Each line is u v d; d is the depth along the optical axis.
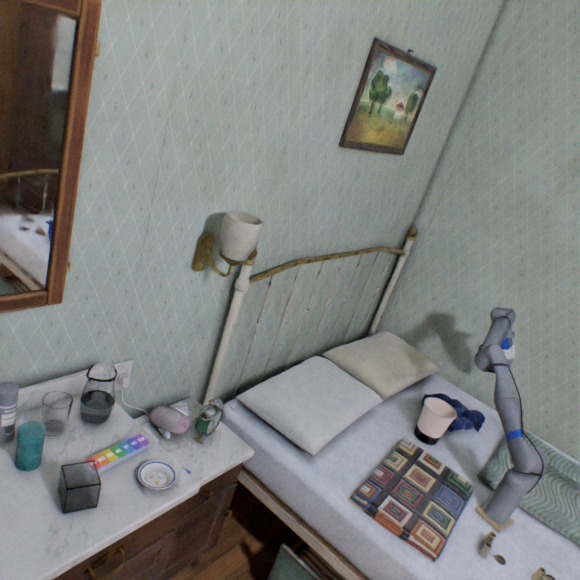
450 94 2.584
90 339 1.566
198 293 1.847
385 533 1.781
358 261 2.714
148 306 1.687
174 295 1.756
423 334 3.080
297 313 2.482
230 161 1.649
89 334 1.553
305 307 2.415
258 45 1.507
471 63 2.594
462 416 2.543
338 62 1.815
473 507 2.036
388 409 2.492
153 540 1.381
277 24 1.523
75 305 1.462
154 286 1.663
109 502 1.267
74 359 1.556
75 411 1.508
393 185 2.595
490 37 2.607
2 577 1.038
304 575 1.943
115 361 1.694
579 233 2.500
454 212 2.854
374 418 2.388
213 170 1.612
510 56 2.565
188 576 2.116
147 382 1.873
